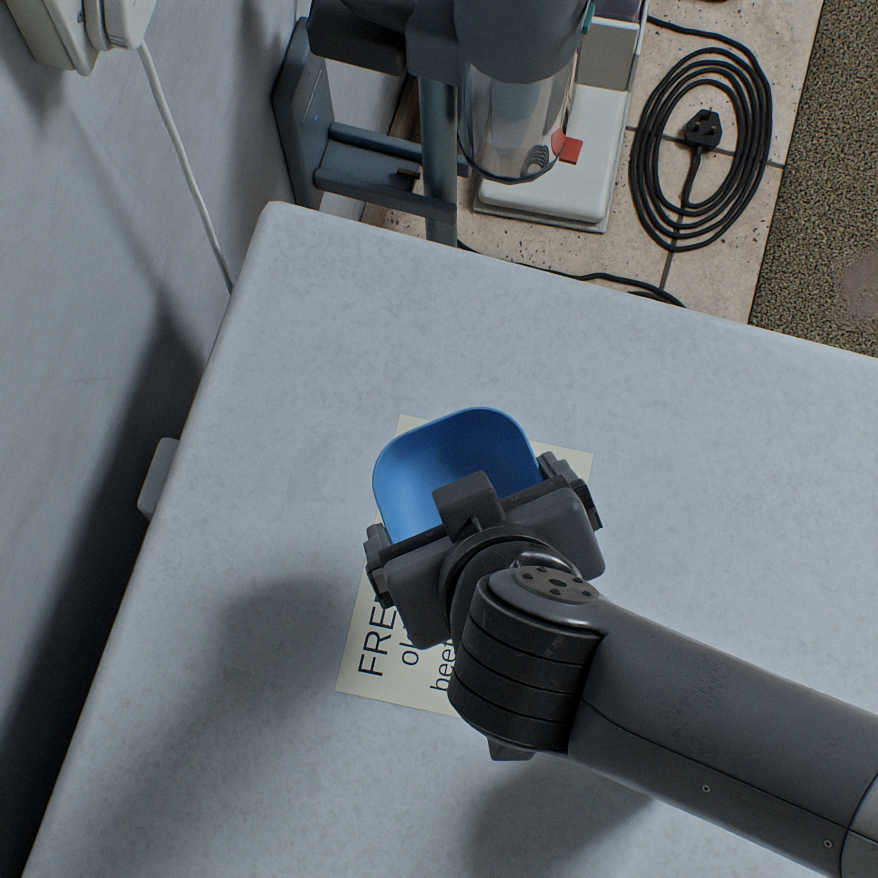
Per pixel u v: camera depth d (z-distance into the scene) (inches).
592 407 41.19
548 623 25.22
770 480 40.54
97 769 38.55
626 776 24.93
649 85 81.58
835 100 80.86
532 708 25.36
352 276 42.37
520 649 25.23
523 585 25.78
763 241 78.90
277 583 39.88
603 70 71.07
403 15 47.58
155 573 39.99
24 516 40.01
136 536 50.93
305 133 55.64
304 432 41.07
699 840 37.88
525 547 27.78
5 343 35.55
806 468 40.62
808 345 41.72
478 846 37.90
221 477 40.73
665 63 81.95
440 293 42.20
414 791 38.30
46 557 42.63
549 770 38.41
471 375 41.49
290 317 42.04
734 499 40.40
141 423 47.98
